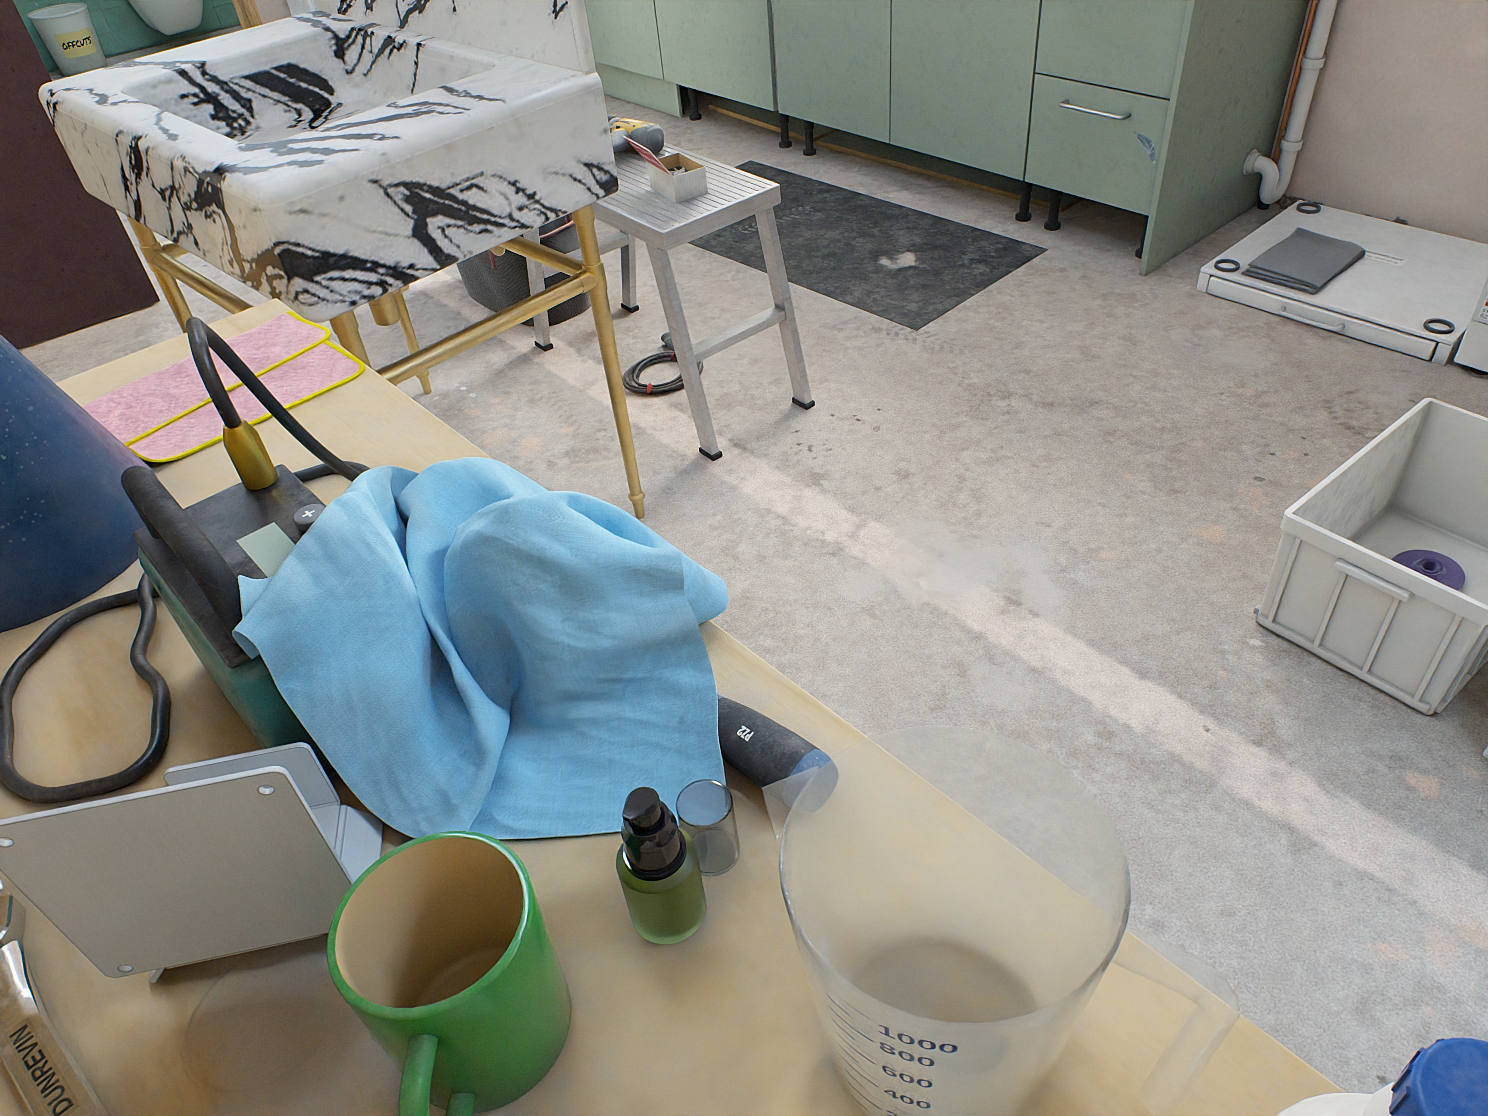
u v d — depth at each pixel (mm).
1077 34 2575
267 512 596
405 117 1483
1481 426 1777
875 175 3410
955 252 2935
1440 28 2501
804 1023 457
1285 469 2091
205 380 562
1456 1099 231
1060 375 2416
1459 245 2613
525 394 2536
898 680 1746
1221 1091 423
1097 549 1954
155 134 1515
